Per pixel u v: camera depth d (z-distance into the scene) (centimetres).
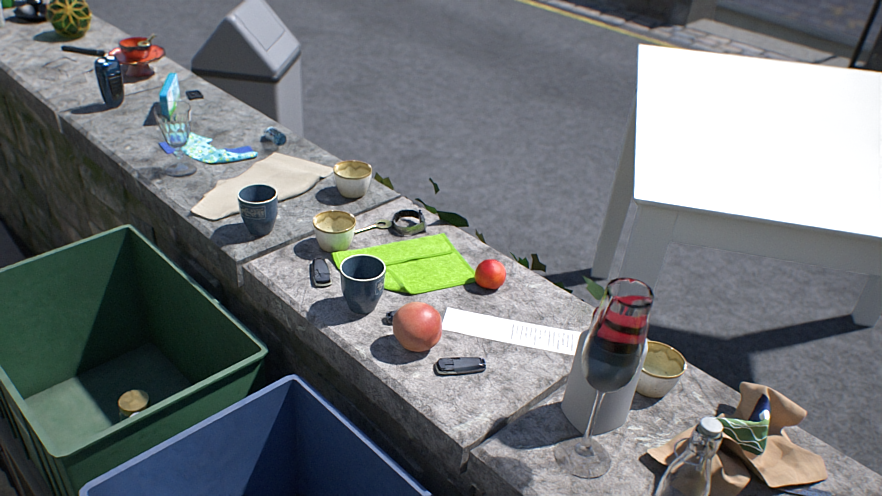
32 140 227.5
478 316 129.4
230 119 190.5
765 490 101.5
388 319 126.6
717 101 217.1
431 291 134.6
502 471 103.2
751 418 105.3
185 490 123.7
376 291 125.2
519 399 114.4
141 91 205.9
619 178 274.9
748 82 229.9
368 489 123.1
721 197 171.8
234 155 171.9
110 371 176.7
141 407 154.3
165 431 127.3
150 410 121.9
